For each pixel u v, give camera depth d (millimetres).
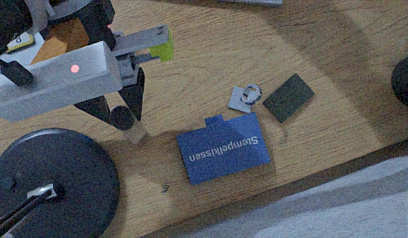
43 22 258
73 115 427
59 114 427
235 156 409
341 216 278
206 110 427
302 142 425
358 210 277
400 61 424
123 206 420
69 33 247
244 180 422
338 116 427
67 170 402
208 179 407
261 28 433
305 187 458
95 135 425
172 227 515
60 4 266
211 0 435
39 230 399
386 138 426
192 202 421
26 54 428
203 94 428
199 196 421
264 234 306
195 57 431
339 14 434
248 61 431
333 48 432
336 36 433
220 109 427
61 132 408
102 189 403
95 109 361
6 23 235
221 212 492
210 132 411
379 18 434
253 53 431
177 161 424
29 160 404
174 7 434
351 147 425
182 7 434
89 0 277
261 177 423
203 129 411
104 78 204
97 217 401
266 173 423
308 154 424
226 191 422
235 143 410
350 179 406
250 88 398
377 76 430
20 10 239
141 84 360
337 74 430
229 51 431
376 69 430
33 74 210
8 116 224
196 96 428
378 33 433
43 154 404
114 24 433
